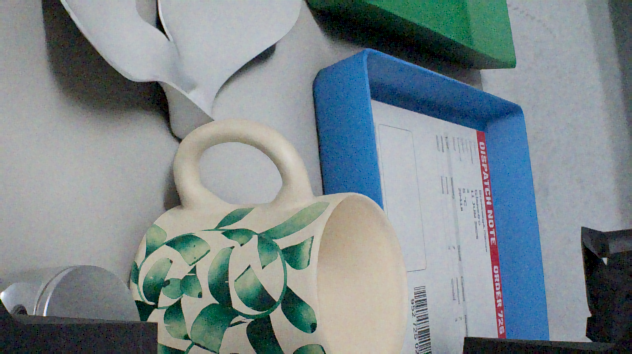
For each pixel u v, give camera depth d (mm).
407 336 574
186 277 333
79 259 334
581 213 823
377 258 375
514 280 781
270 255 317
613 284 359
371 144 491
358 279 381
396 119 611
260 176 461
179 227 353
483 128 799
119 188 362
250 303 316
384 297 374
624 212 798
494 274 753
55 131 333
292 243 314
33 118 323
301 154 503
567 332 823
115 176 361
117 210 359
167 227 356
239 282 320
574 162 829
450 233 671
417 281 601
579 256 822
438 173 667
